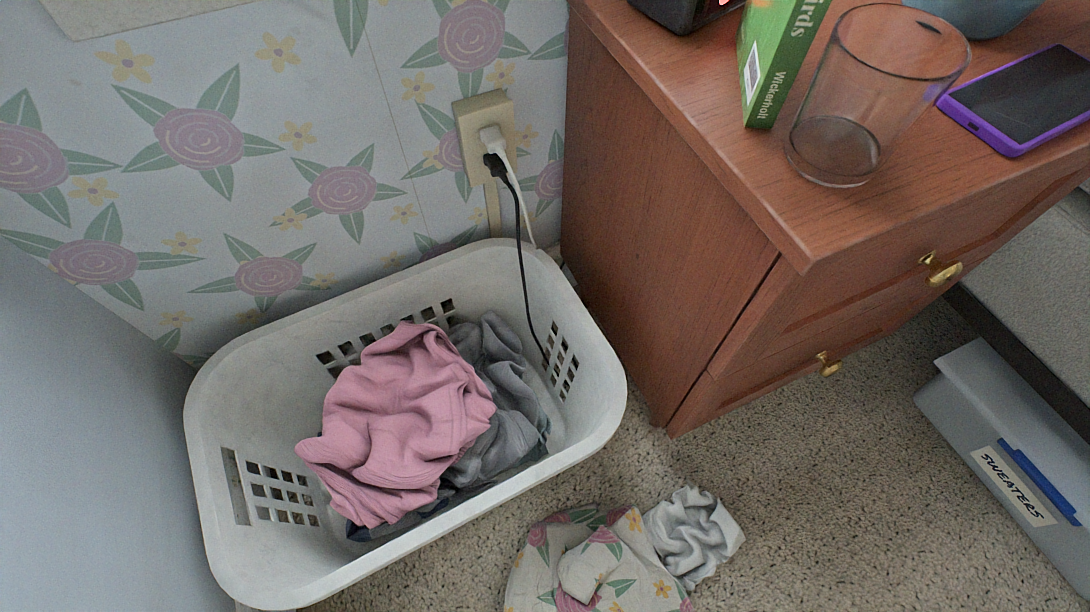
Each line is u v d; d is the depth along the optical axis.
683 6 0.437
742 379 0.627
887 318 0.761
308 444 0.622
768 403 0.945
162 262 0.620
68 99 0.447
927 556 0.818
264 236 0.654
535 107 0.672
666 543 0.808
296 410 0.828
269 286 0.727
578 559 0.758
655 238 0.569
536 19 0.573
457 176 0.711
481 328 0.923
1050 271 0.690
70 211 0.525
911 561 0.814
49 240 0.540
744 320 0.470
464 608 0.780
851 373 0.976
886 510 0.852
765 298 0.429
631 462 0.891
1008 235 0.609
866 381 0.967
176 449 0.667
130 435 0.589
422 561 0.813
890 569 0.808
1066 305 0.687
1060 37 0.468
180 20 0.436
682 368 0.629
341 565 0.729
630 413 0.935
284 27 0.473
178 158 0.528
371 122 0.589
